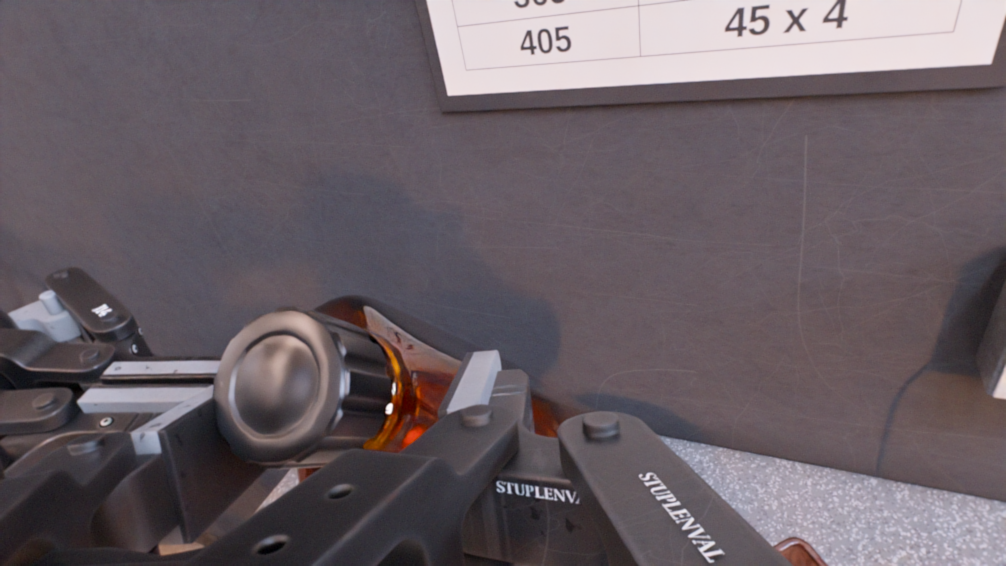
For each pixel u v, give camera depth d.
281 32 0.532
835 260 0.452
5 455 0.140
